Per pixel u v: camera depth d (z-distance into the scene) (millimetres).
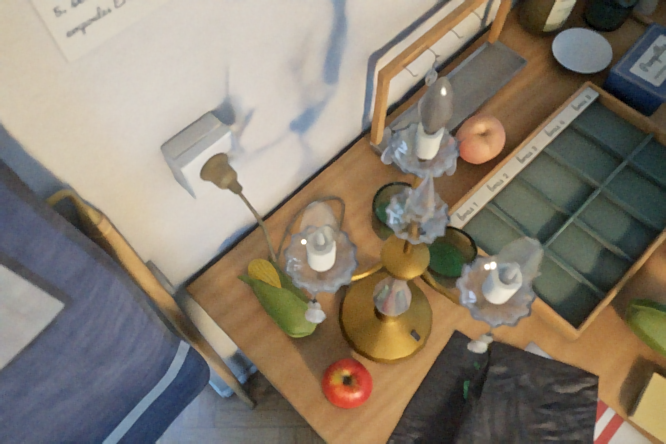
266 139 755
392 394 780
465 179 935
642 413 756
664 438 743
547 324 825
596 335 819
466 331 820
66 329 466
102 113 508
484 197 889
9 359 427
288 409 1487
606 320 829
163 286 817
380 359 790
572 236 877
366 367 796
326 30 688
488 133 891
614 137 960
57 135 488
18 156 473
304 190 925
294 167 877
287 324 773
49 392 506
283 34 629
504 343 812
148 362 652
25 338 428
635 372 796
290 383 786
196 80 572
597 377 790
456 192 924
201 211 754
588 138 960
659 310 772
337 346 809
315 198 918
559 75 1035
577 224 882
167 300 776
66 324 463
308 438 1455
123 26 461
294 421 1474
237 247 878
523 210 897
